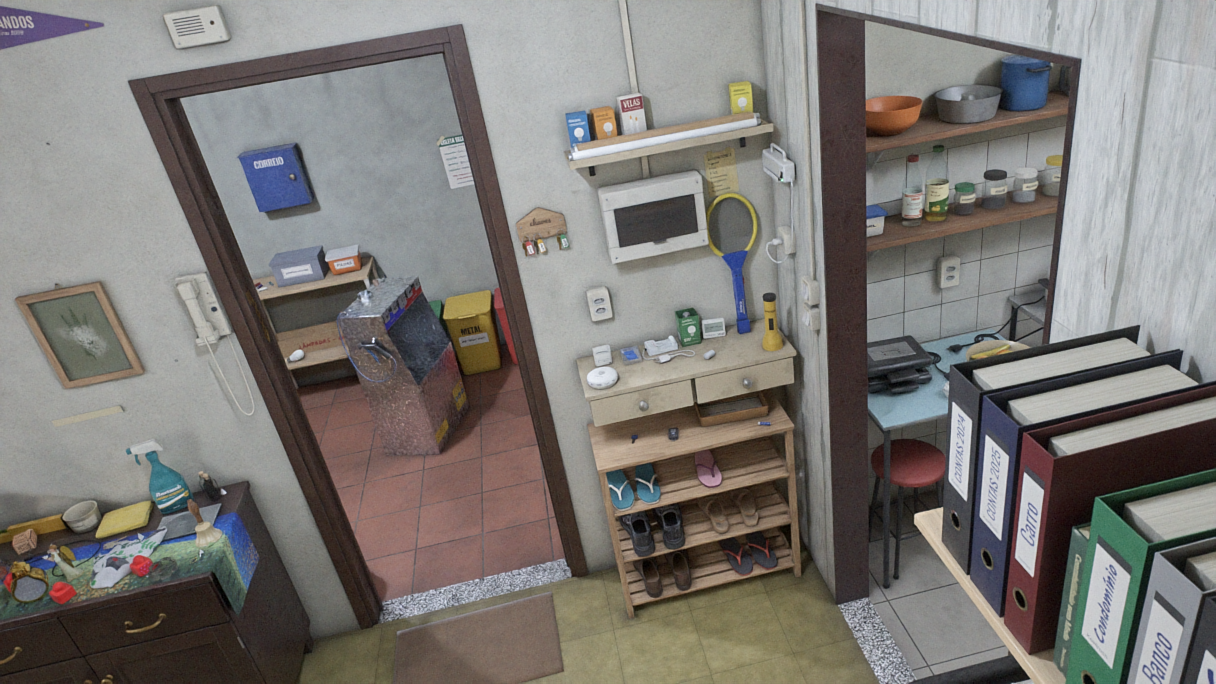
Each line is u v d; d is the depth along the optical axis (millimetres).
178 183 2342
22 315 2437
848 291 2390
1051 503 929
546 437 2960
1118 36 1061
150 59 2199
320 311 4907
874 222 2654
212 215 2420
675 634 2967
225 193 4504
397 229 4771
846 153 2195
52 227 2342
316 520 2937
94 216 2350
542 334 2784
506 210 2567
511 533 3586
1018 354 1103
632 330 2841
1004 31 1296
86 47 2159
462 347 4820
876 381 2801
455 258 4915
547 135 2486
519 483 3898
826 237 2297
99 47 2164
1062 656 1007
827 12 2018
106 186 2320
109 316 2465
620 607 3118
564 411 2938
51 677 2465
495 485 3911
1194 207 998
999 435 1003
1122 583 823
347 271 4608
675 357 2758
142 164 2312
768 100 2548
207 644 2528
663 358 2730
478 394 4701
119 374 2552
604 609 3120
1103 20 1081
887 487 2793
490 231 2588
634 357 2783
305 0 2204
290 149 4353
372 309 3915
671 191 2551
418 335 4411
